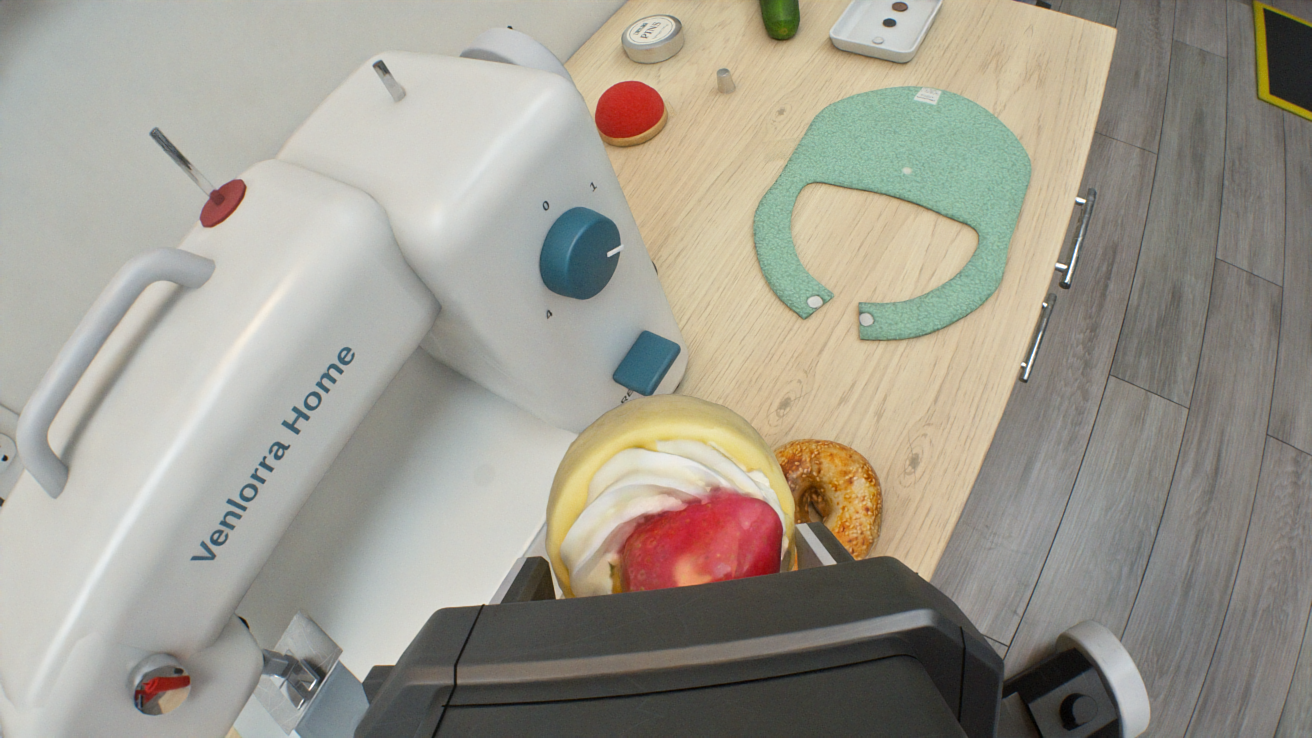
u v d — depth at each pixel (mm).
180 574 218
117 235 411
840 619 106
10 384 367
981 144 532
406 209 254
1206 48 1469
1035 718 740
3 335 353
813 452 409
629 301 375
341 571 390
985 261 477
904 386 451
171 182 434
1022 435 1135
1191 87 1415
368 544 395
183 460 212
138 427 213
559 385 355
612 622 115
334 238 241
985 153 526
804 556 178
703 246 553
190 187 450
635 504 176
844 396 459
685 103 649
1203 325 1125
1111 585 966
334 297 244
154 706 209
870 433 442
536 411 392
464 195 255
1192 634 881
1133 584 954
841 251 518
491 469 400
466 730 91
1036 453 1112
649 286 388
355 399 269
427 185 255
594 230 297
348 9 501
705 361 500
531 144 269
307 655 366
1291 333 1054
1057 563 1012
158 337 235
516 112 268
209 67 423
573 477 187
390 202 260
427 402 437
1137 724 723
